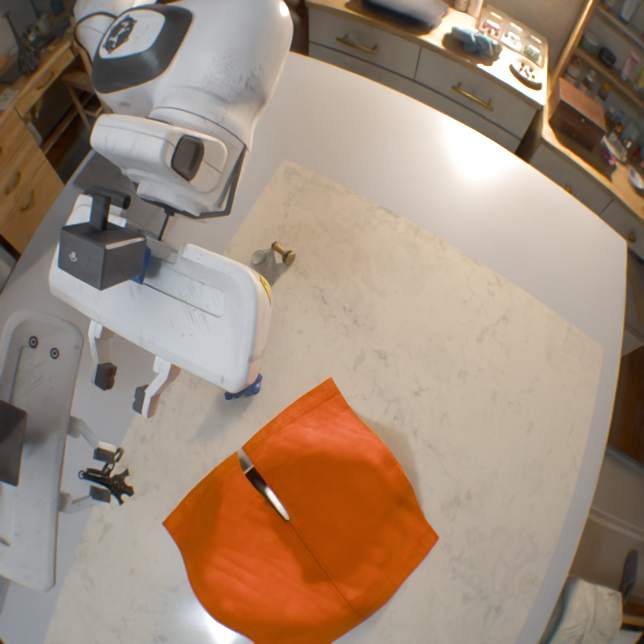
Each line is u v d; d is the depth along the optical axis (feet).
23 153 4.233
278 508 1.768
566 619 2.149
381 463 1.650
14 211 4.515
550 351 2.056
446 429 1.913
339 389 1.975
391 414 1.937
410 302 2.136
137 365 1.986
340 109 2.614
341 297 2.136
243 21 0.740
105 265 0.583
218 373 0.804
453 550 1.703
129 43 0.724
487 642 1.506
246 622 1.438
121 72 0.747
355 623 1.524
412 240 2.264
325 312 2.107
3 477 0.472
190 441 1.867
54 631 1.400
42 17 3.969
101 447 0.857
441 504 1.786
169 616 1.546
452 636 1.536
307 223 2.283
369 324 2.090
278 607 1.491
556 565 1.635
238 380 0.799
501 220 2.344
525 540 1.700
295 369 2.004
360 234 2.267
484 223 2.329
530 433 1.899
